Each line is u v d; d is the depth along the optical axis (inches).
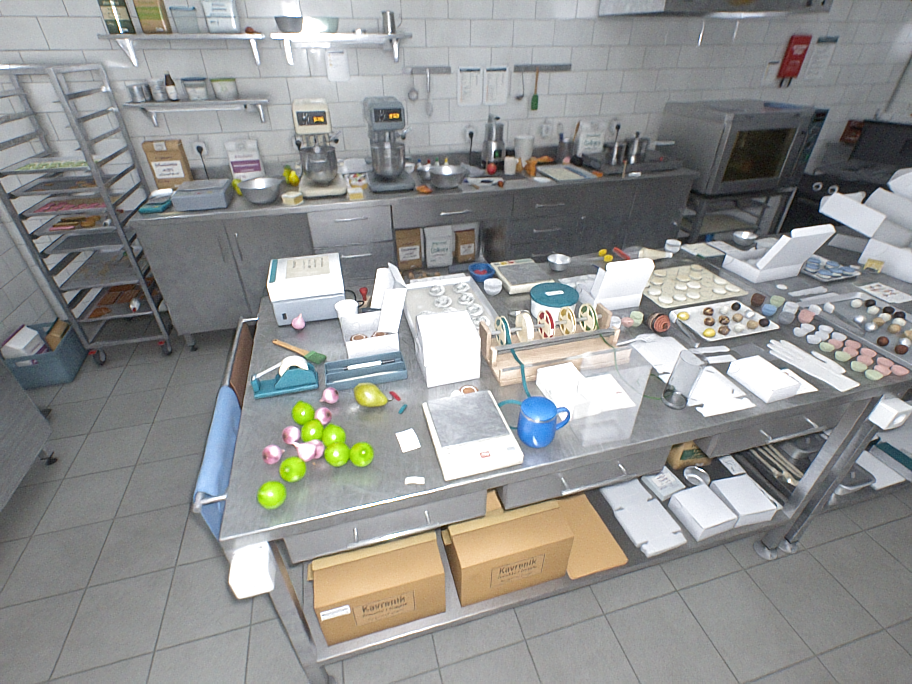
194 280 104.26
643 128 142.02
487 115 127.25
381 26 109.52
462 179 110.97
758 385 46.06
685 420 43.56
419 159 124.57
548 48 122.19
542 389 46.91
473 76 120.80
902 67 155.65
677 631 60.20
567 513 63.83
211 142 112.93
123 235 96.55
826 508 65.16
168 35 93.45
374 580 47.85
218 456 41.19
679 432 42.25
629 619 61.47
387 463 39.27
